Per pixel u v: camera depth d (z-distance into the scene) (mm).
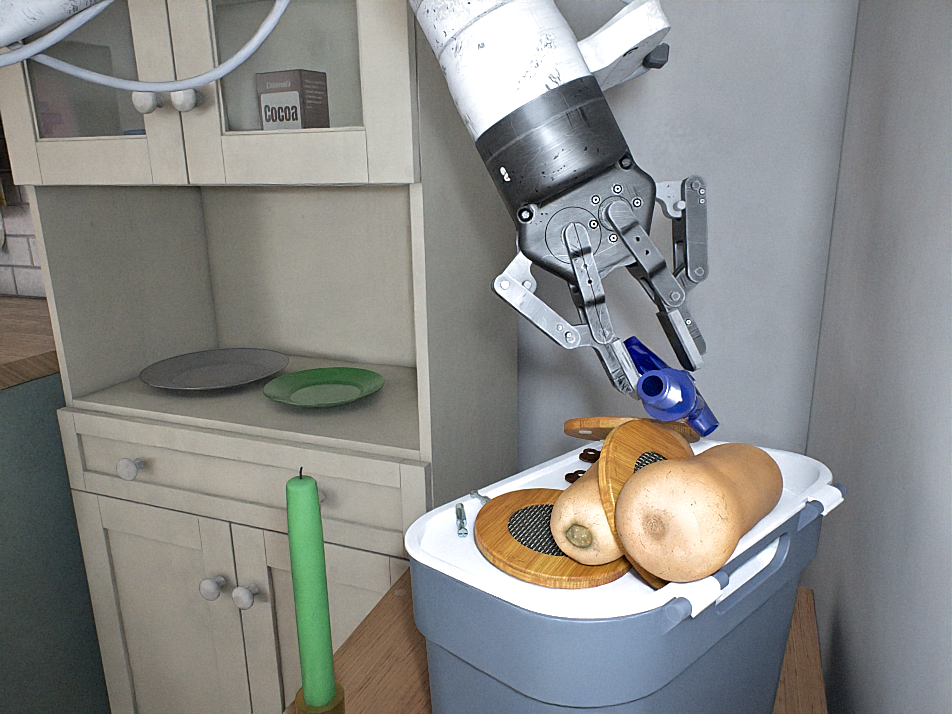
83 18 420
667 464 336
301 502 417
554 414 1288
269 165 902
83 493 1208
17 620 1211
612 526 365
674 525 317
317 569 431
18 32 391
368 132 839
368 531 994
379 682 583
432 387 928
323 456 990
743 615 394
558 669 337
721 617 375
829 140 1017
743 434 1169
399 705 558
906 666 415
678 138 1092
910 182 521
